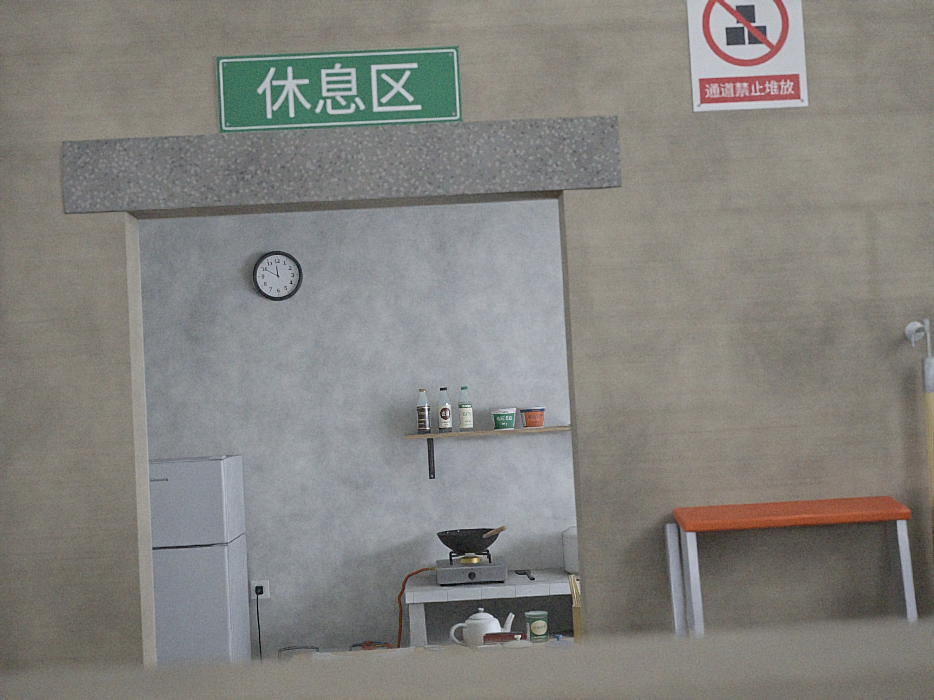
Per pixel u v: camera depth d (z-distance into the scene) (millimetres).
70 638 2655
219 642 5678
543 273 6458
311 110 2718
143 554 2709
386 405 6404
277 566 6350
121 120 2711
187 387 6381
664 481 2706
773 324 2728
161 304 6397
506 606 6372
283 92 2718
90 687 566
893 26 2767
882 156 2753
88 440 2676
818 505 2657
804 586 2703
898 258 2743
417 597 5811
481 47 2740
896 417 2726
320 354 6407
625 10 2753
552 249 6466
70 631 2656
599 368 2713
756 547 2704
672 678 523
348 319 6420
